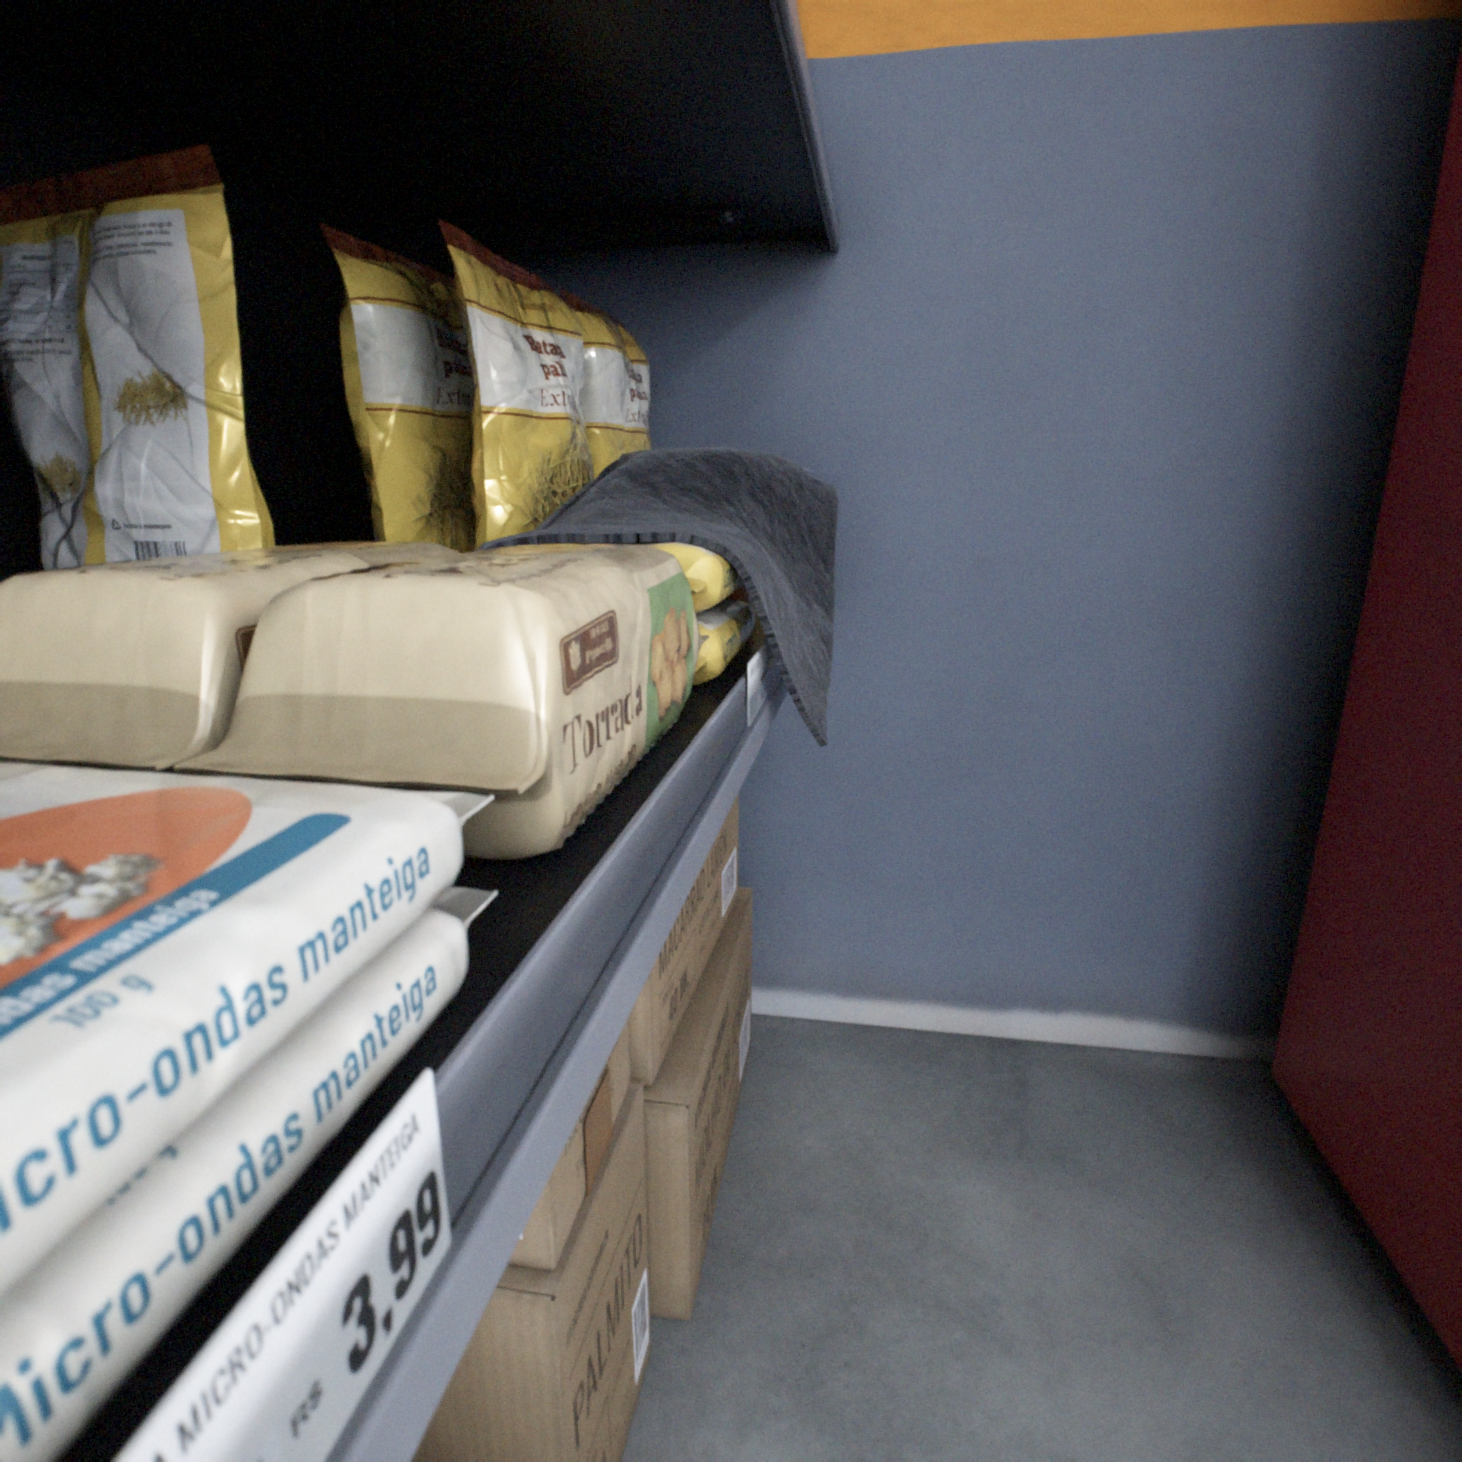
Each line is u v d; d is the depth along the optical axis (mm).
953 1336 665
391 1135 113
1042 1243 748
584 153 619
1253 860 928
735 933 864
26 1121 73
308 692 198
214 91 514
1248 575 855
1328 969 811
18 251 423
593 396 666
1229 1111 907
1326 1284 705
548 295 590
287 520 734
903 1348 656
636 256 871
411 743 192
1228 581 860
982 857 977
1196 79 756
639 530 400
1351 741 792
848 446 886
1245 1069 974
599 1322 509
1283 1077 886
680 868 264
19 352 424
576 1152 467
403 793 146
